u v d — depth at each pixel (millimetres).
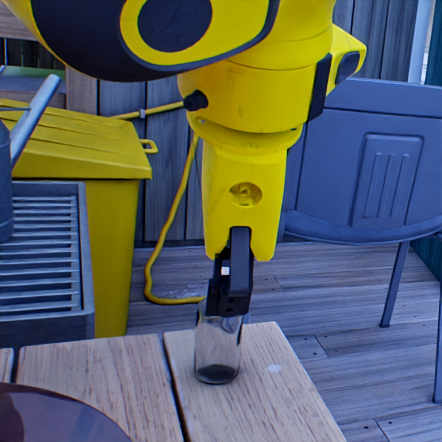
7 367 533
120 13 248
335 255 2516
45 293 868
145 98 2158
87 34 251
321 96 394
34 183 1238
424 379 1732
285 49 347
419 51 2575
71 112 1904
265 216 424
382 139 1253
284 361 604
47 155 1429
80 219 1088
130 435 475
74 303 853
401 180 1314
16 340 761
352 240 1420
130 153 1625
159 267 2173
